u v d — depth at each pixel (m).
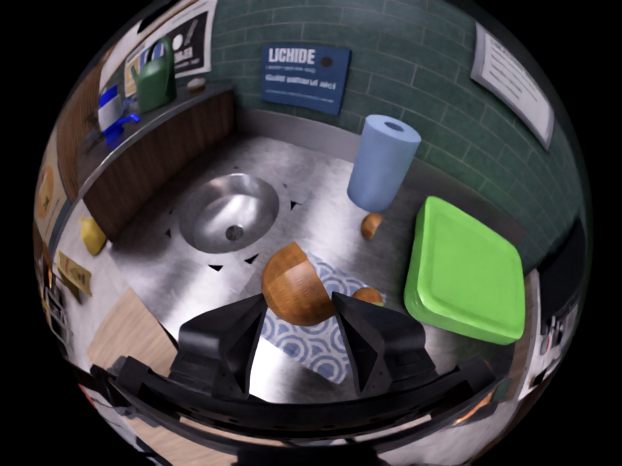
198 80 0.432
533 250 0.401
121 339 0.260
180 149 0.479
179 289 0.310
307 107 0.504
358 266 0.384
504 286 0.319
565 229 0.204
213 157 0.557
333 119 0.515
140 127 0.315
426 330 0.310
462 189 0.466
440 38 0.200
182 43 0.378
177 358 0.052
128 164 0.320
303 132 0.578
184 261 0.345
